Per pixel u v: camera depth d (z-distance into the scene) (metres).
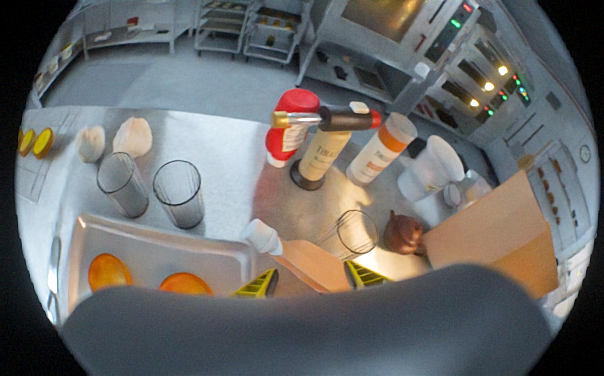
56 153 0.223
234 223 0.334
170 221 0.294
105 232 0.231
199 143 0.385
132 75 1.489
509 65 1.571
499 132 2.861
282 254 0.116
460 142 3.162
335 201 0.425
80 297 0.150
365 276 0.096
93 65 1.354
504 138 2.860
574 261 2.407
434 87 2.083
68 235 0.187
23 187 0.119
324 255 0.186
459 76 1.933
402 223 0.384
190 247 0.284
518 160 2.551
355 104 0.293
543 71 1.639
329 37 1.649
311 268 0.126
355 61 2.689
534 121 2.141
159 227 0.282
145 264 0.241
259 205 0.366
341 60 2.528
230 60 2.070
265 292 0.094
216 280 0.275
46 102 0.840
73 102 1.055
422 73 1.850
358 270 0.105
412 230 0.368
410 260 0.411
